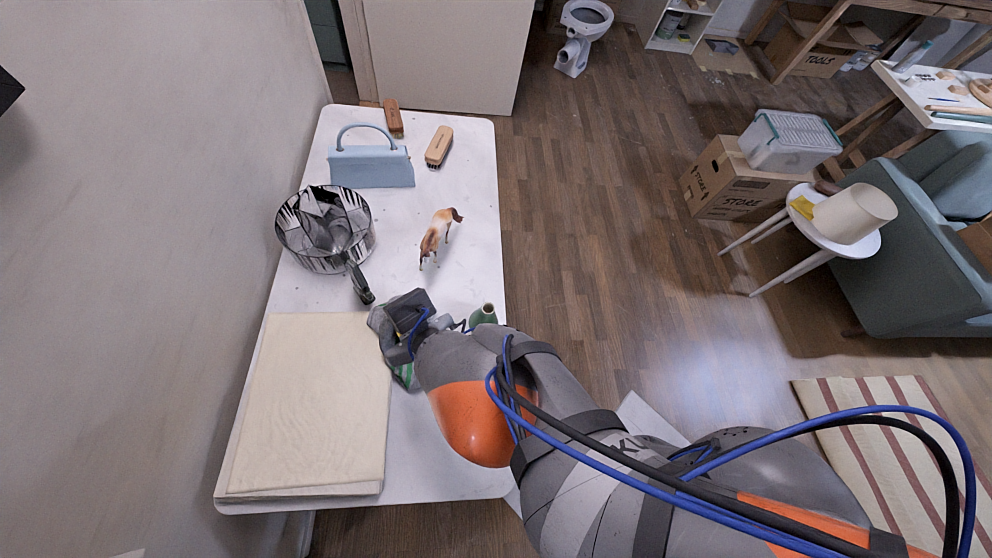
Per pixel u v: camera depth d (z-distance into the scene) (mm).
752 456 501
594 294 1883
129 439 519
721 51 3295
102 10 462
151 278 549
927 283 1600
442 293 954
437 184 1129
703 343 1837
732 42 3427
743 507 178
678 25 3236
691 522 230
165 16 564
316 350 804
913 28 3388
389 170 1043
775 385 1782
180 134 601
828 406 1725
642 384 1686
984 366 2020
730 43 3377
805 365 1860
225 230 730
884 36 3548
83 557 458
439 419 422
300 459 703
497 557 1299
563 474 285
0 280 364
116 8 482
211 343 696
